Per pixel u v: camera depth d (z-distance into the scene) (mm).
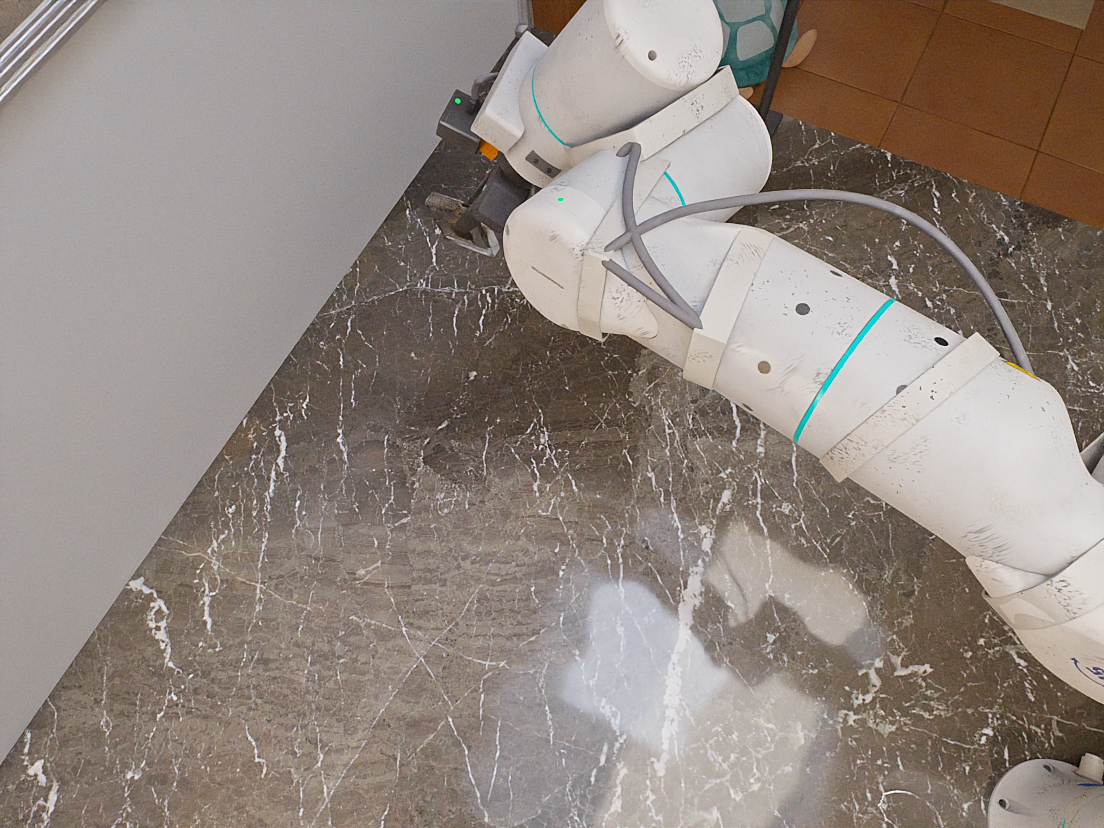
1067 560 364
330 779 923
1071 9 2197
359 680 964
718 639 953
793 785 887
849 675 927
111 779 939
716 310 426
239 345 1029
